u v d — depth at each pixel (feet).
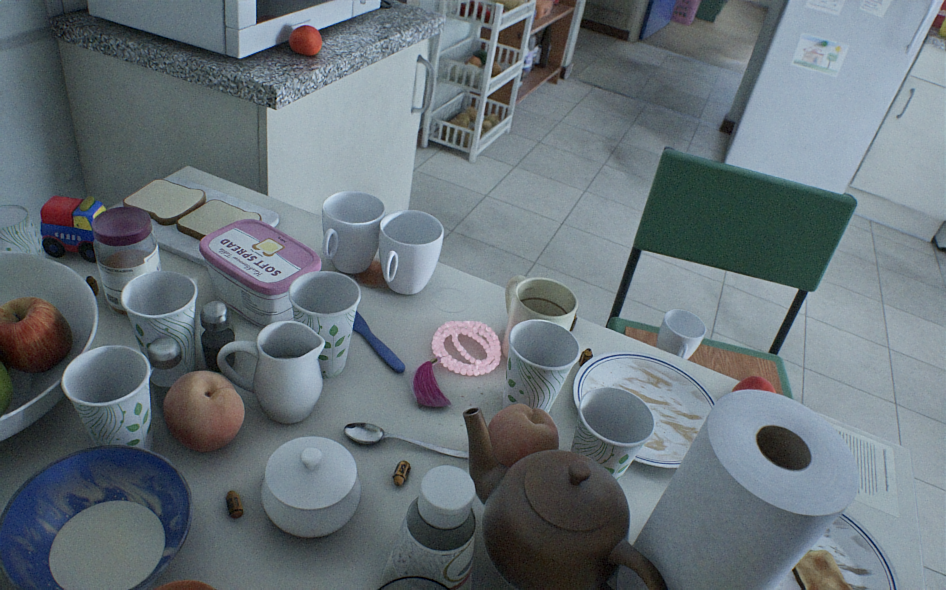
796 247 4.279
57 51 3.906
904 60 8.808
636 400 2.279
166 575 1.879
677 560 1.765
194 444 2.130
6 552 1.673
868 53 8.954
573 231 8.609
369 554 2.055
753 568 1.630
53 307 2.212
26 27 3.651
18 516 1.771
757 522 1.534
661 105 12.983
